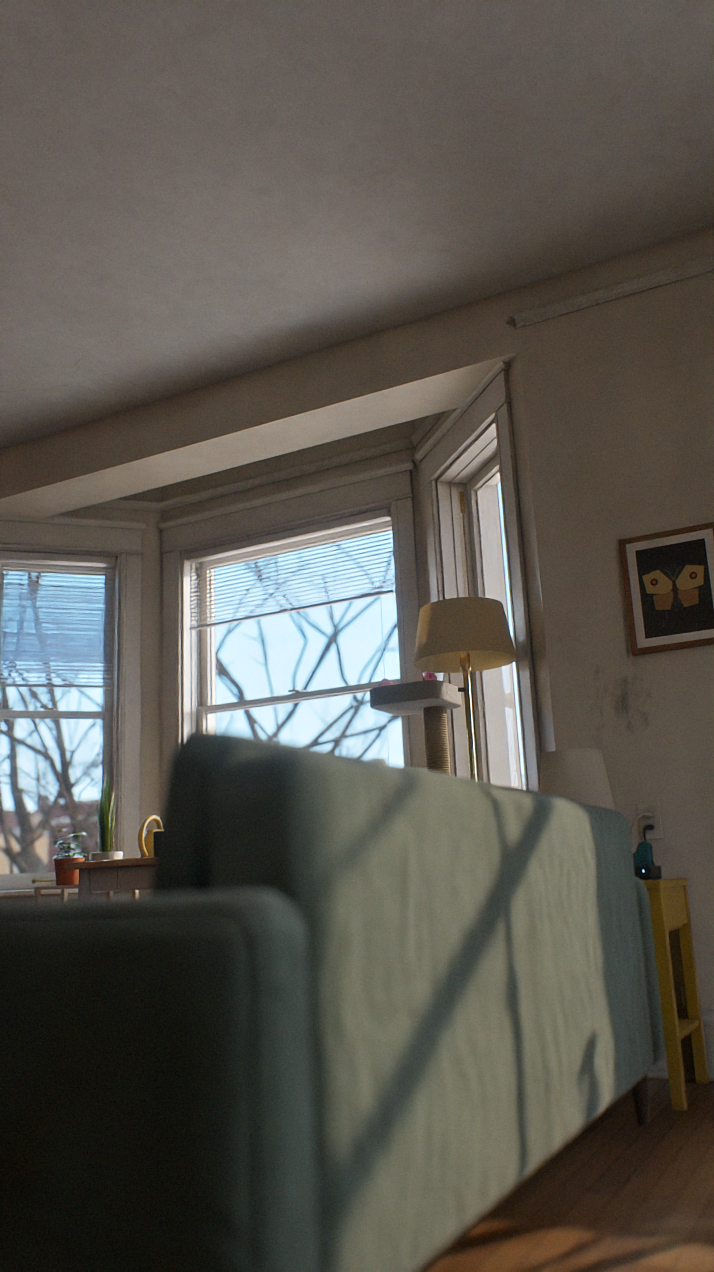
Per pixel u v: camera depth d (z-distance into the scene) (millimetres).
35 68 2698
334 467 4937
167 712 5095
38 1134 1078
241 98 2831
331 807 1188
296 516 4961
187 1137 994
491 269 3675
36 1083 1090
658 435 3435
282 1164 983
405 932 1303
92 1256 1019
